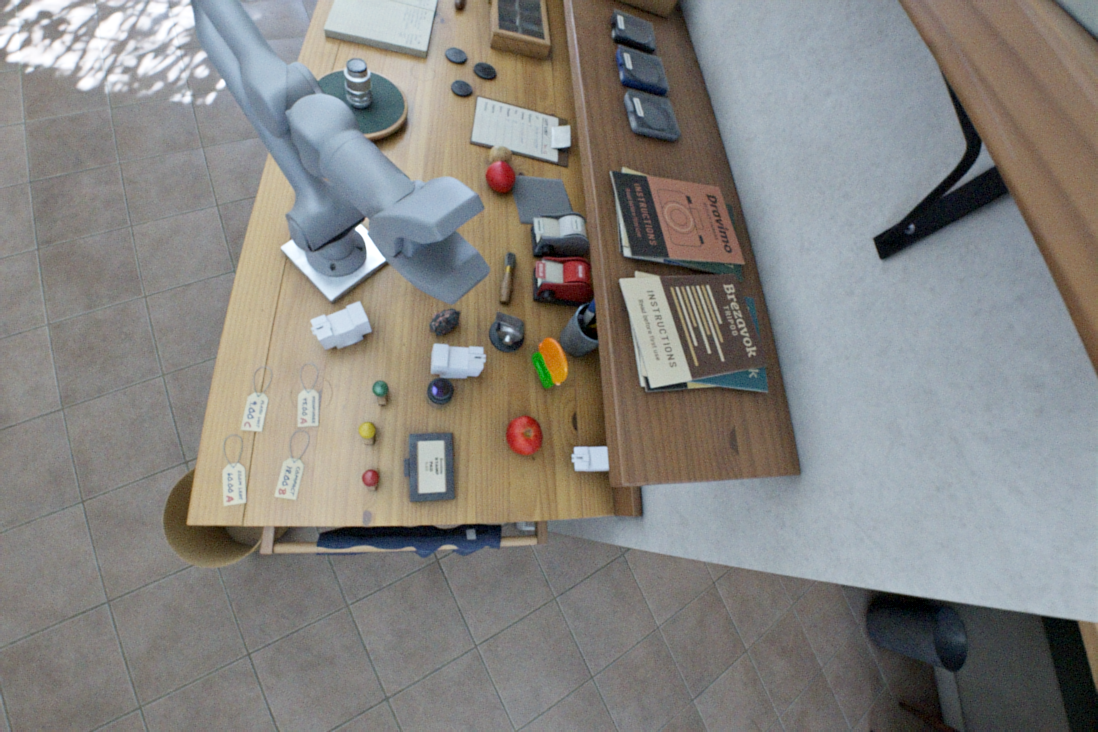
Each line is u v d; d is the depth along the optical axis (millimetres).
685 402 373
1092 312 78
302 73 425
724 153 515
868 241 337
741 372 393
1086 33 109
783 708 1472
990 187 246
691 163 486
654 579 1494
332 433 632
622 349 371
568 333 753
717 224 446
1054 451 214
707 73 560
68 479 1065
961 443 263
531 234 854
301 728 1054
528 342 780
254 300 657
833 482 358
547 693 1269
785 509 406
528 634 1313
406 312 729
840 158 363
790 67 419
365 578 1230
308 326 671
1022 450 229
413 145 847
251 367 625
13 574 957
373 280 730
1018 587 224
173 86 1541
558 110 1009
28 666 908
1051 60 84
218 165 1497
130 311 1253
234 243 1426
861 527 328
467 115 917
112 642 984
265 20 1782
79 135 1367
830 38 370
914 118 298
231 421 593
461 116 911
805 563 377
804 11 399
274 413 615
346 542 665
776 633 1564
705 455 362
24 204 1240
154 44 1575
